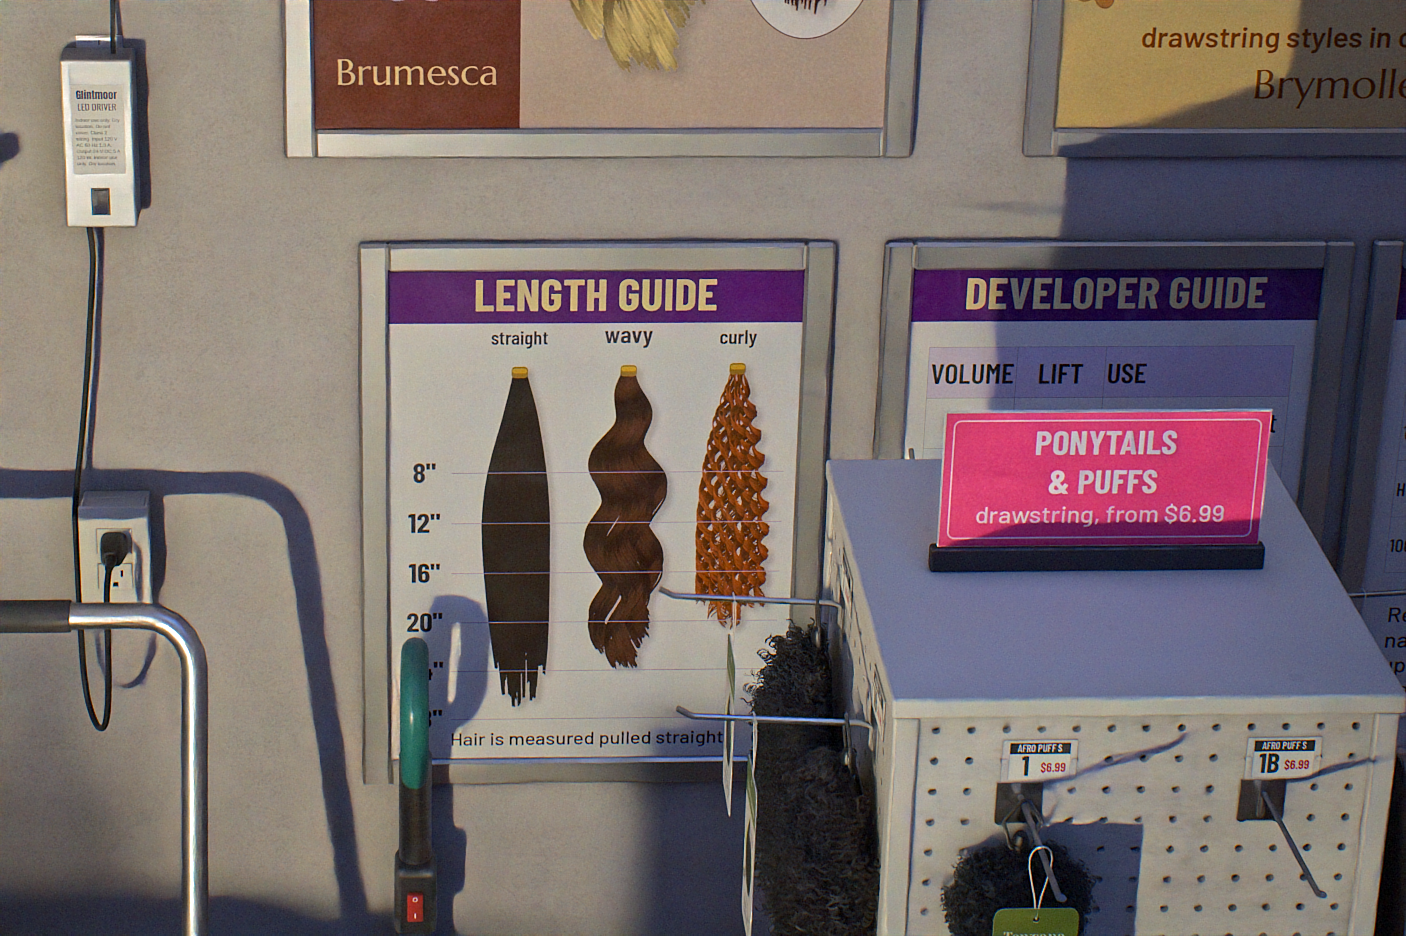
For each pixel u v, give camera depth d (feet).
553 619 9.863
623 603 9.854
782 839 7.180
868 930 7.182
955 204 9.448
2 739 9.944
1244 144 9.377
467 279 9.438
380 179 9.332
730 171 9.376
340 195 9.344
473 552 9.766
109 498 9.597
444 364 9.534
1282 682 6.902
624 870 10.226
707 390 9.606
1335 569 9.954
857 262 9.500
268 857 10.145
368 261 9.377
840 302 9.544
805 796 7.258
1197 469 7.320
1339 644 7.070
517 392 9.578
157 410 9.565
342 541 9.753
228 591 9.796
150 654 9.861
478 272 9.432
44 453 9.598
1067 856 6.989
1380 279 9.555
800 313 9.529
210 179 9.307
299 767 10.032
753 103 9.281
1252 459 7.318
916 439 9.699
